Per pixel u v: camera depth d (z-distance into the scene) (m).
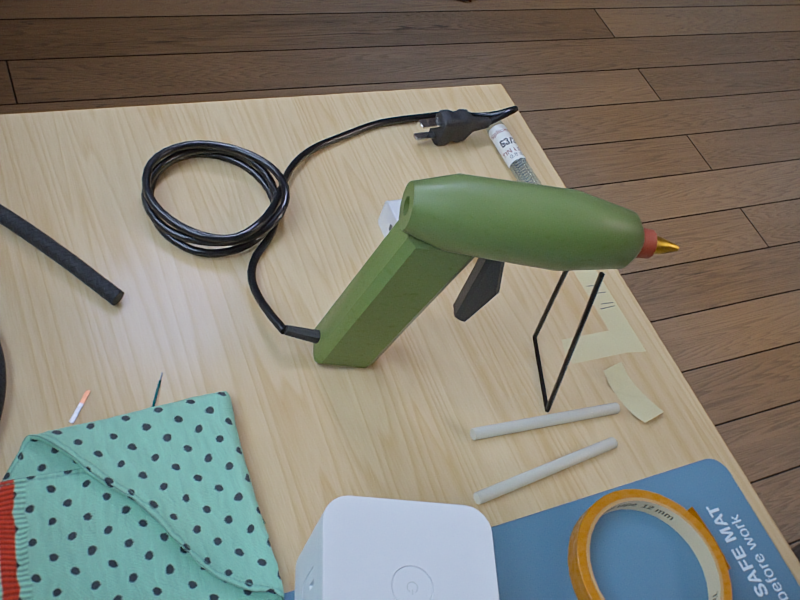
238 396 0.484
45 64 1.691
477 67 2.068
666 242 0.453
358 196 0.596
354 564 0.379
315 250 0.559
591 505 0.504
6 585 0.392
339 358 0.502
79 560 0.407
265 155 0.594
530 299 0.585
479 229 0.414
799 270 1.964
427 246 0.429
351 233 0.575
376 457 0.485
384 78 1.950
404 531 0.394
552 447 0.522
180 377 0.480
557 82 2.122
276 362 0.503
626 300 0.610
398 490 0.477
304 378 0.502
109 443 0.440
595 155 1.999
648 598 0.479
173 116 0.592
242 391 0.486
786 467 1.623
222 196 0.563
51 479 0.424
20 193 0.521
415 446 0.496
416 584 0.382
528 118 2.010
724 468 0.546
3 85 1.632
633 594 0.478
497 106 0.695
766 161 2.173
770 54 2.483
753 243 1.974
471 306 0.480
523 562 0.471
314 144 0.605
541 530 0.485
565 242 0.423
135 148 0.566
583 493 0.509
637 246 0.437
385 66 1.975
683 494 0.526
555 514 0.494
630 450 0.536
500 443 0.513
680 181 2.031
